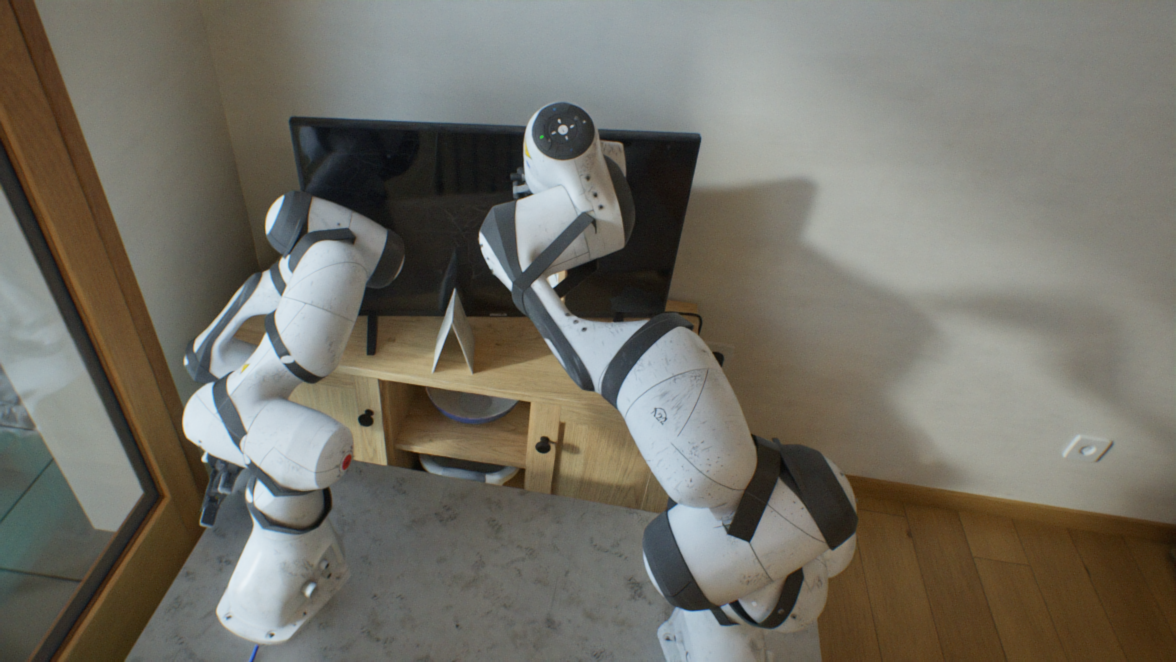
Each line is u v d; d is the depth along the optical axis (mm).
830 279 1717
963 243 1619
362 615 1238
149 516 1555
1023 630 1903
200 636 1186
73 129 1166
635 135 1344
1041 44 1341
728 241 1681
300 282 1073
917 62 1384
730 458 667
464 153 1335
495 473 1827
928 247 1635
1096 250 1594
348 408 1619
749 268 1722
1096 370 1802
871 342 1823
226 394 1050
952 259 1647
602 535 1401
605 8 1384
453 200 1397
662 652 1242
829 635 1839
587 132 807
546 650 1225
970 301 1714
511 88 1504
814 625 1306
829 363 1881
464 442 1742
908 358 1843
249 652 1175
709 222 1655
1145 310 1678
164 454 1539
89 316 1264
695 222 1659
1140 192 1500
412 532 1366
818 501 691
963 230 1598
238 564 1206
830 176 1551
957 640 1863
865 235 1633
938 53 1370
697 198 1619
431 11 1423
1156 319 1690
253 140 1648
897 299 1732
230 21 1479
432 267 1494
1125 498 2080
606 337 747
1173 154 1443
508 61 1469
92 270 1239
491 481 1820
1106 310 1689
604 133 1337
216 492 1352
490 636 1233
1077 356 1781
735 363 1916
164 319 1501
